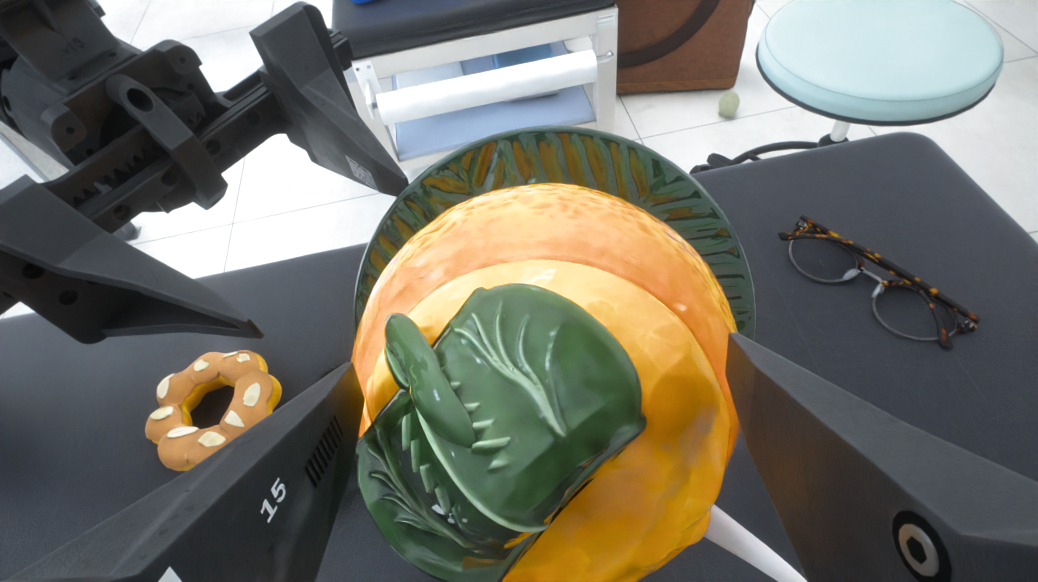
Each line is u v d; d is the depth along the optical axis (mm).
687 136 1613
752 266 435
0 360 467
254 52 2190
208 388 410
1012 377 361
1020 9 1788
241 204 1661
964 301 396
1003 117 1513
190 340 456
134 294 209
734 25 1559
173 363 445
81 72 197
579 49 1941
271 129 242
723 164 1385
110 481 392
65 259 169
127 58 201
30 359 464
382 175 201
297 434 93
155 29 2405
